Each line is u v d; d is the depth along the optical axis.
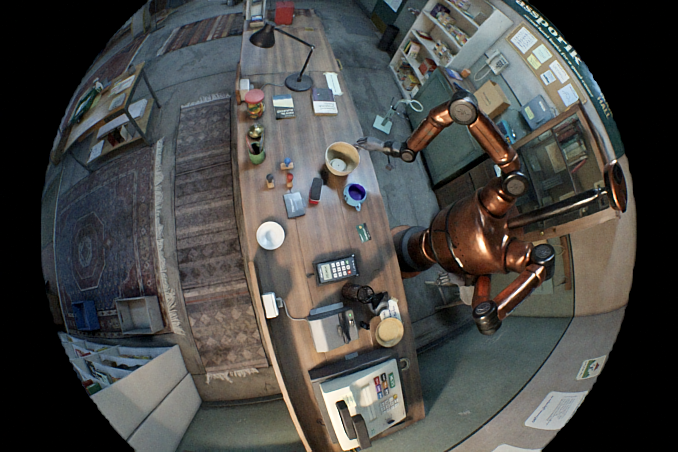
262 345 1.640
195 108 1.877
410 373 0.976
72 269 1.107
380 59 2.702
